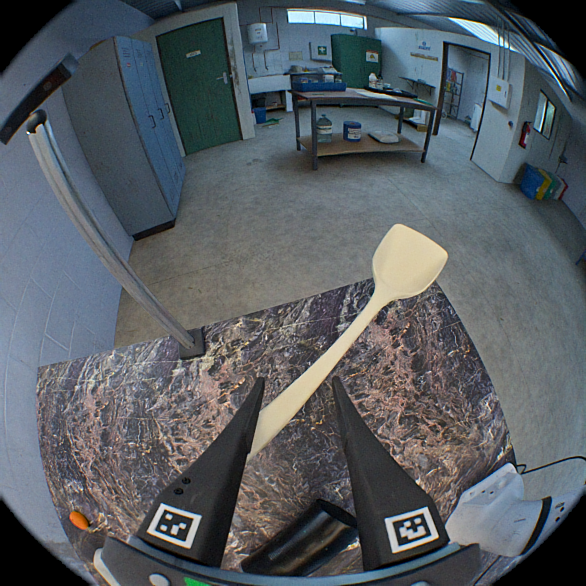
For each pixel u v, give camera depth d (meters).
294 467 0.329
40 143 0.088
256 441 0.128
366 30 2.655
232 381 0.430
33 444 0.293
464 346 0.423
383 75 3.481
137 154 1.254
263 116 3.357
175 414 0.389
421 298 0.505
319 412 0.387
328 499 0.286
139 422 0.373
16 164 0.377
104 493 0.245
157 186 1.522
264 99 3.684
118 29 0.734
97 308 1.165
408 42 2.180
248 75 3.374
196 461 0.072
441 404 0.362
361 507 0.055
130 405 0.394
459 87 3.795
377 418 0.368
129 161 1.266
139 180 1.420
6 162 0.290
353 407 0.115
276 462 0.336
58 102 0.539
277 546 0.185
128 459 0.317
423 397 0.377
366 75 3.443
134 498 0.259
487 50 0.924
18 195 0.457
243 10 2.000
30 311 0.566
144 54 0.935
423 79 2.570
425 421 0.349
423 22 2.109
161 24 1.080
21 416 0.305
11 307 0.436
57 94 0.487
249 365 0.448
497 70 1.053
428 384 0.391
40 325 0.623
